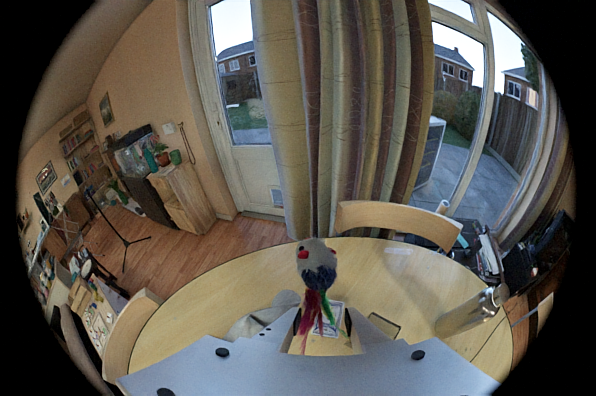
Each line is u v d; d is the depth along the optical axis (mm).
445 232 473
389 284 382
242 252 1373
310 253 158
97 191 1840
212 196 1536
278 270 459
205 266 1264
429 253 425
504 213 910
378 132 604
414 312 302
